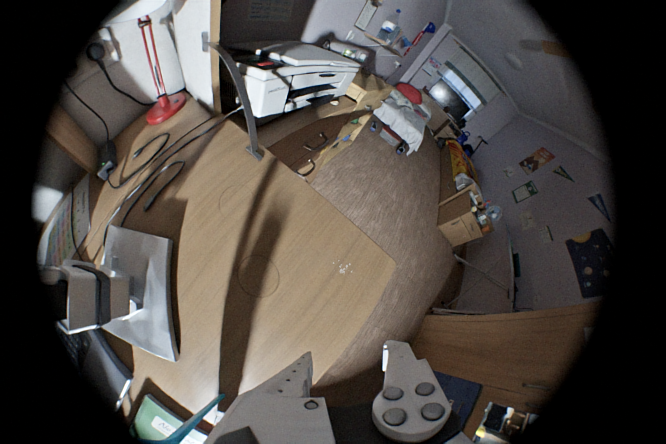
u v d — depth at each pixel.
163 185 0.152
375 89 0.560
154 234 0.125
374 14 0.381
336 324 0.178
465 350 0.425
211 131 0.217
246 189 0.207
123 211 0.099
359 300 0.202
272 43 0.263
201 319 0.118
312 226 0.221
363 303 0.202
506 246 0.882
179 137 0.186
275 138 0.319
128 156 0.118
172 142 0.177
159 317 0.080
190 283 0.131
